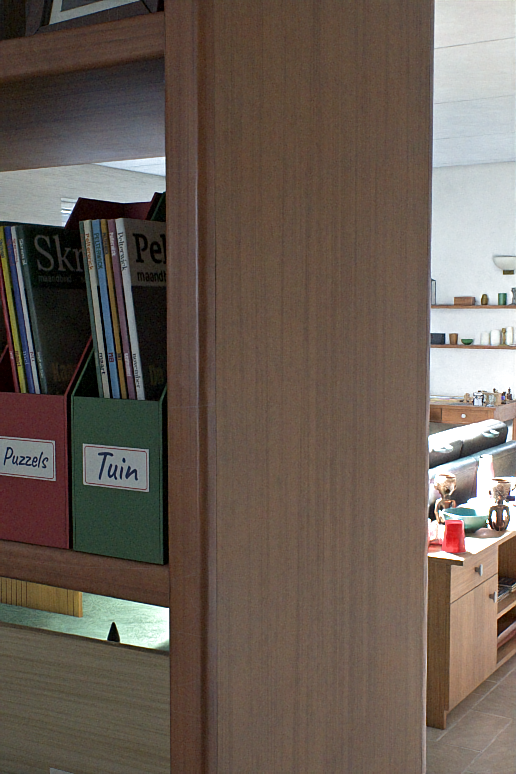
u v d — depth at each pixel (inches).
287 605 27.09
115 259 25.08
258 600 25.83
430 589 145.53
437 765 134.87
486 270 332.66
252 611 25.61
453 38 175.09
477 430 200.26
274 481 26.26
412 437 33.61
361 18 29.30
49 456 26.34
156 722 33.48
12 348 27.09
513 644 171.87
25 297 26.70
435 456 180.10
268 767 26.60
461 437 191.59
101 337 25.42
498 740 142.57
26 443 26.71
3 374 27.83
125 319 25.07
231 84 23.87
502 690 160.97
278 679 26.85
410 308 33.05
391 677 32.97
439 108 237.58
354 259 29.55
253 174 24.82
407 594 33.79
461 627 148.24
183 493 23.90
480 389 336.44
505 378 331.82
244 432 24.96
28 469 26.74
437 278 341.56
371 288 30.57
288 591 27.10
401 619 33.46
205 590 23.87
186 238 23.36
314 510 28.14
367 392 30.63
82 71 25.06
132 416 24.83
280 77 25.70
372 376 30.88
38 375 26.70
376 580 31.71
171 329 23.76
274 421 26.14
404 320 32.69
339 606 29.65
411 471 33.66
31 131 33.72
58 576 26.35
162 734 33.41
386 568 32.30
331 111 28.02
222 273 23.87
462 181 334.82
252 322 25.06
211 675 24.18
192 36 22.90
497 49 182.73
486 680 165.32
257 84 24.81
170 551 24.22
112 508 25.36
